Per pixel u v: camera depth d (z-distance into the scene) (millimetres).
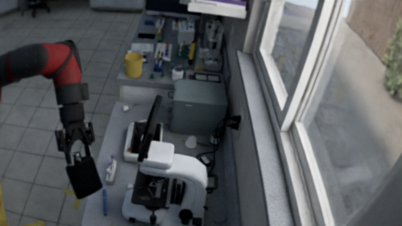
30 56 668
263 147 977
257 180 1021
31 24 4174
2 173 2107
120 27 4275
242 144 1293
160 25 2105
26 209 1922
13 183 2063
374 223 376
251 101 1159
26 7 4727
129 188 1312
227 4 1326
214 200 1328
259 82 1270
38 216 1904
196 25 2389
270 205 806
